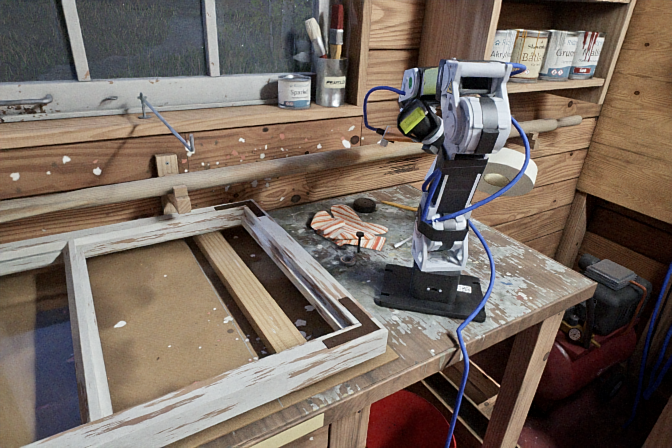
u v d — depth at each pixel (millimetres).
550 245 1921
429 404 1157
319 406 561
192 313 708
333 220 1030
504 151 839
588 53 1170
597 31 1224
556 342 1473
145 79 918
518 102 1405
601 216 1863
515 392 973
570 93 1324
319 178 1123
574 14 1268
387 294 773
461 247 738
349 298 657
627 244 1795
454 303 753
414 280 749
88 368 513
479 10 936
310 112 1021
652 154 1554
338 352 561
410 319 726
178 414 464
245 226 909
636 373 1773
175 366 605
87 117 867
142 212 921
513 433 1054
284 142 1027
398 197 1190
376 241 953
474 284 808
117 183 873
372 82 1084
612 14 1183
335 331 637
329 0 1045
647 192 1593
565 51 1106
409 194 1213
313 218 1022
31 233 828
